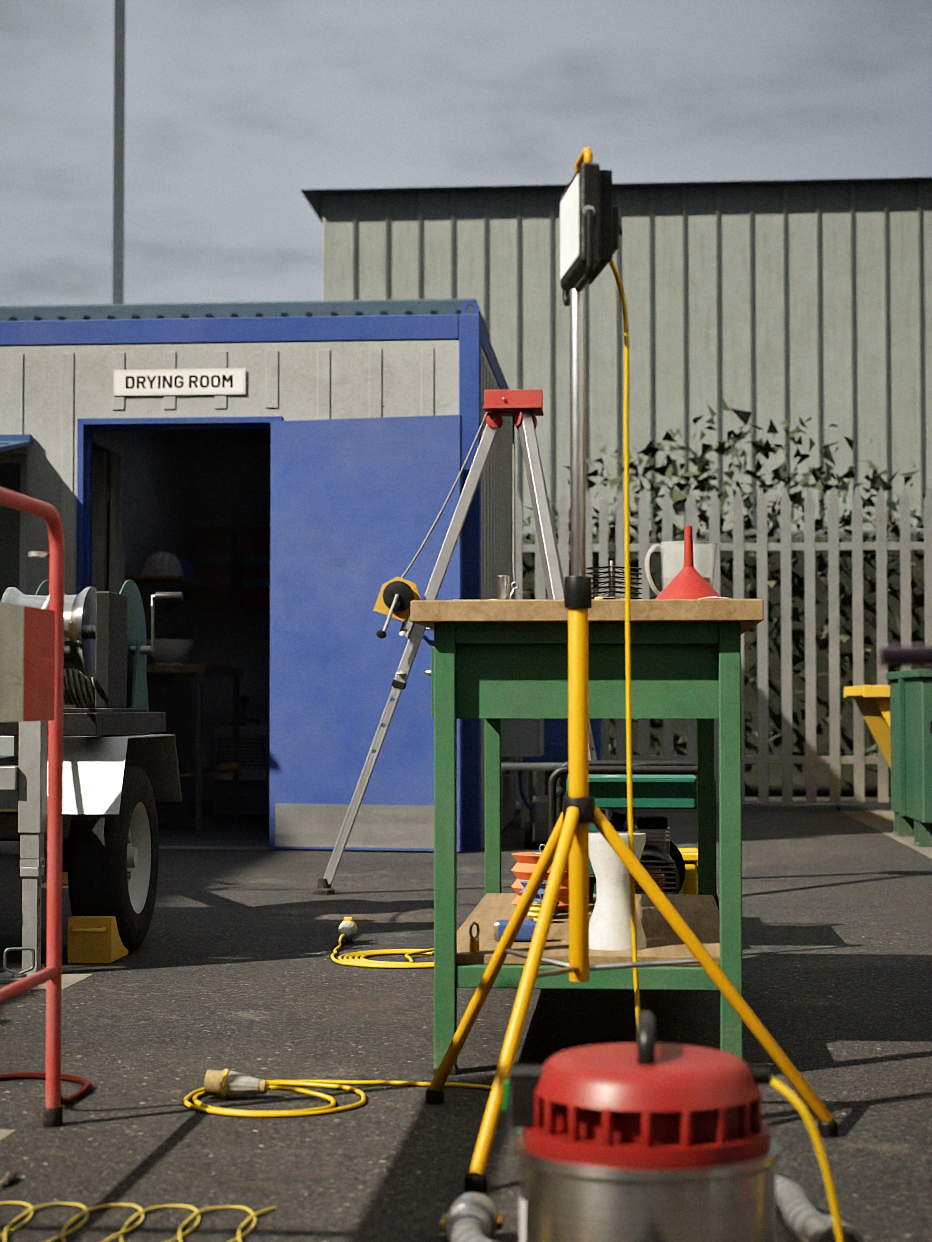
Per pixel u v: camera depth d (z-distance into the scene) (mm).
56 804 3577
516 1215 2938
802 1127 3550
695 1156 2273
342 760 10257
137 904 6133
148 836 6244
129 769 6047
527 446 7807
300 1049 4354
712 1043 4430
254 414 10499
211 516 13537
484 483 10715
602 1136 2292
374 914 7156
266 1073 4070
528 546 14514
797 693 16293
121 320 10565
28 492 10577
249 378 10508
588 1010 4908
